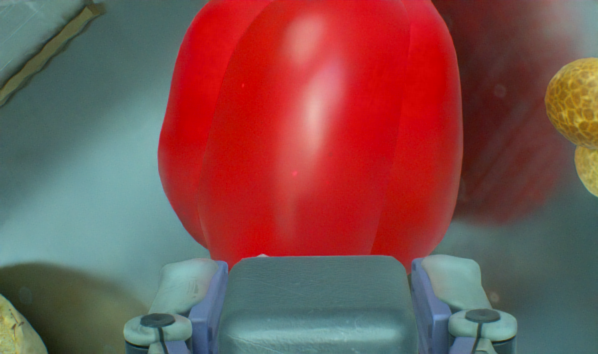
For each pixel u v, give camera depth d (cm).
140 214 46.8
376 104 33.5
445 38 34.8
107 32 45.8
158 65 44.8
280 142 33.2
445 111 34.8
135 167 46.4
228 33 34.7
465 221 39.0
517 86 37.0
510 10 36.6
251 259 18.2
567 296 37.5
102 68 46.3
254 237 33.8
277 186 33.3
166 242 46.4
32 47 46.8
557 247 37.4
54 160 48.8
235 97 34.1
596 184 28.9
